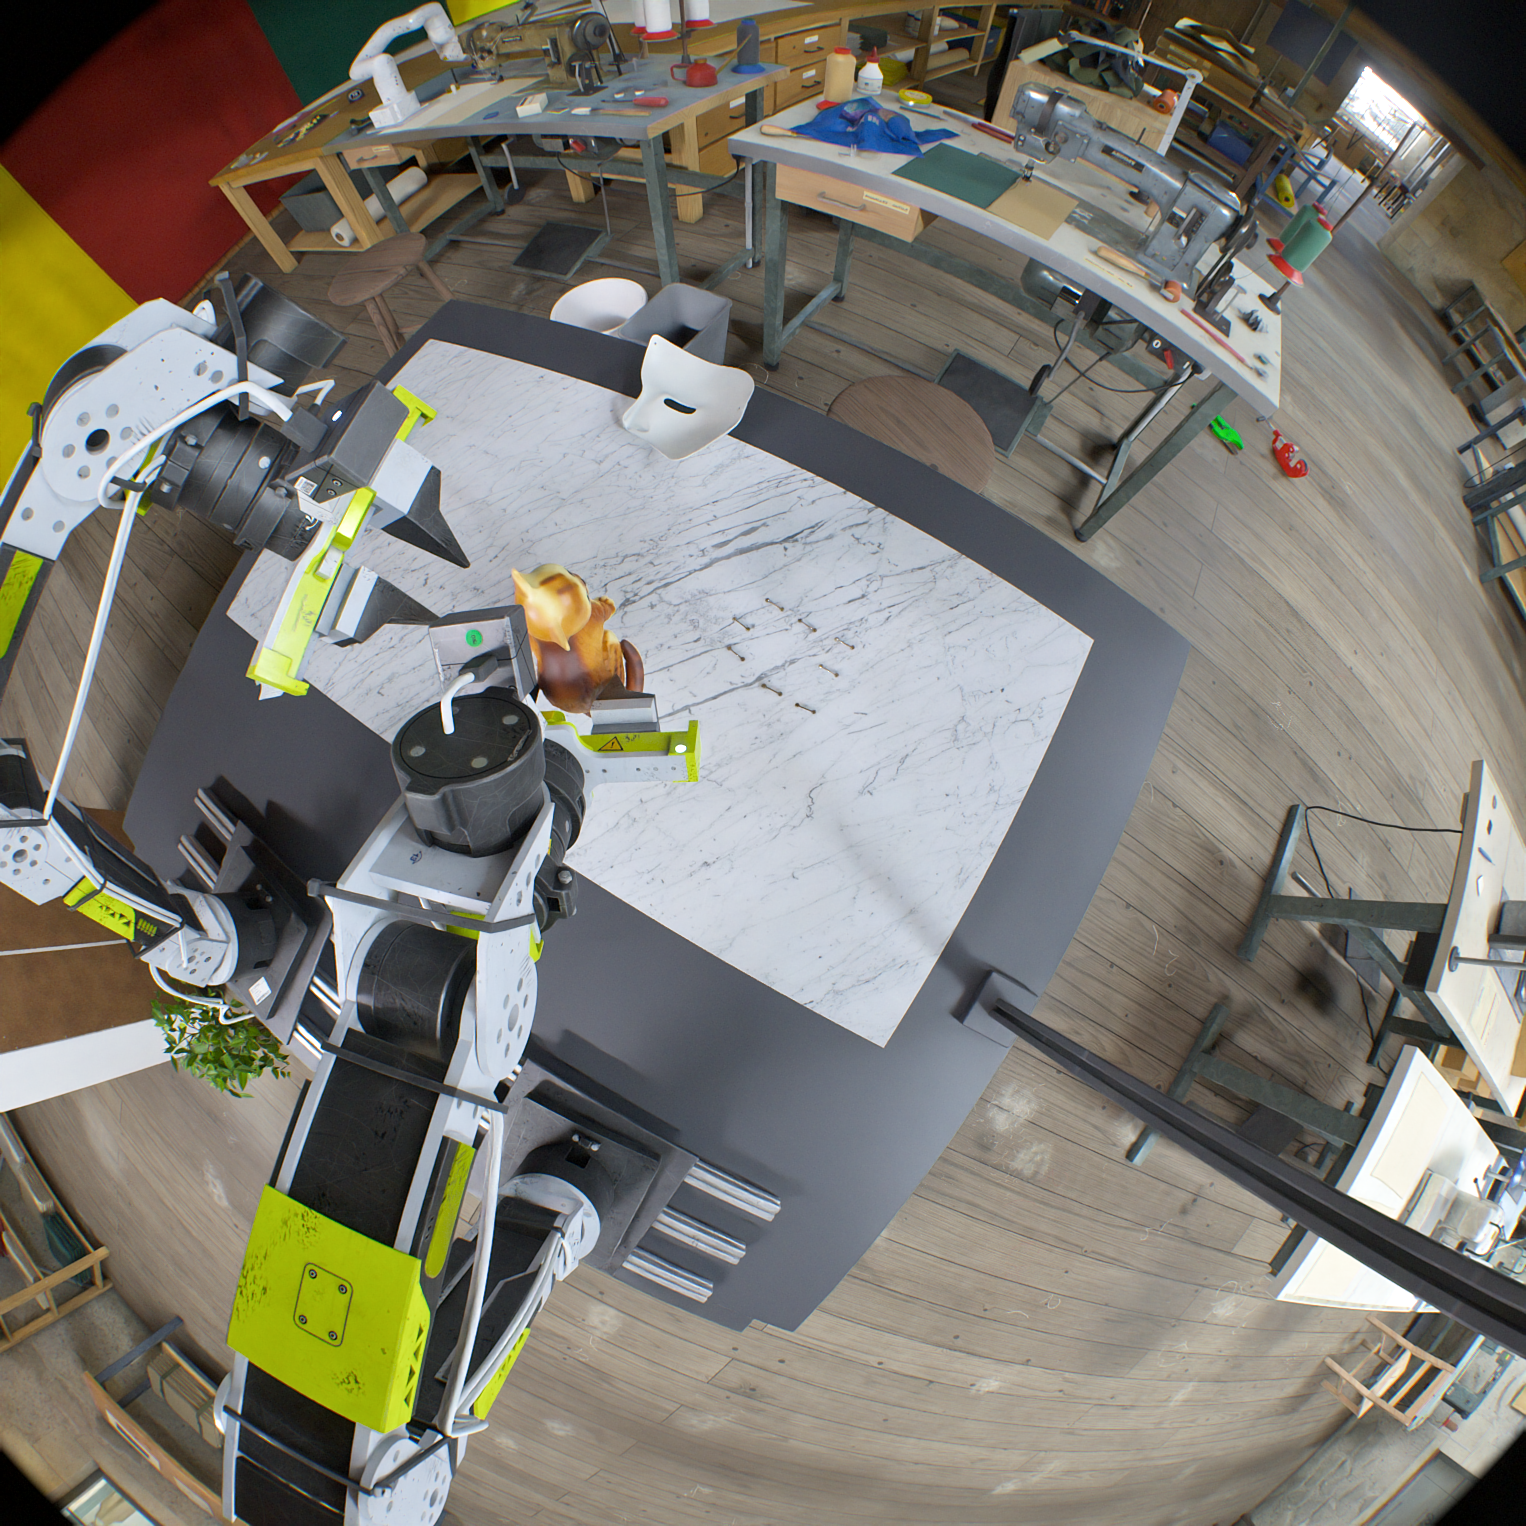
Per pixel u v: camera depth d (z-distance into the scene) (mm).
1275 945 1387
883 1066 532
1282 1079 1346
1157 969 1385
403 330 1359
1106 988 1381
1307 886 1323
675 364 579
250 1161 1313
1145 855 1412
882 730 558
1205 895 1402
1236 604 1480
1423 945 834
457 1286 256
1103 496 1400
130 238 917
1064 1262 1304
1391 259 1908
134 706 1447
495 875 219
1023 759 556
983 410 1415
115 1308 1061
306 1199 144
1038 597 572
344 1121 167
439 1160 165
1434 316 1897
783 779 554
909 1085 530
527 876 223
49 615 1494
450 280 1596
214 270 1667
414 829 230
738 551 574
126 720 1443
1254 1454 1085
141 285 1245
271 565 577
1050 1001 1380
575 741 322
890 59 1513
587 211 1628
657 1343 1284
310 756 556
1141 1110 274
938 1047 533
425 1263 145
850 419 931
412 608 298
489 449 587
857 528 576
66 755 172
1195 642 1466
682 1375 1270
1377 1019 1355
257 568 577
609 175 1501
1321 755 1439
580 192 1571
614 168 1278
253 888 502
